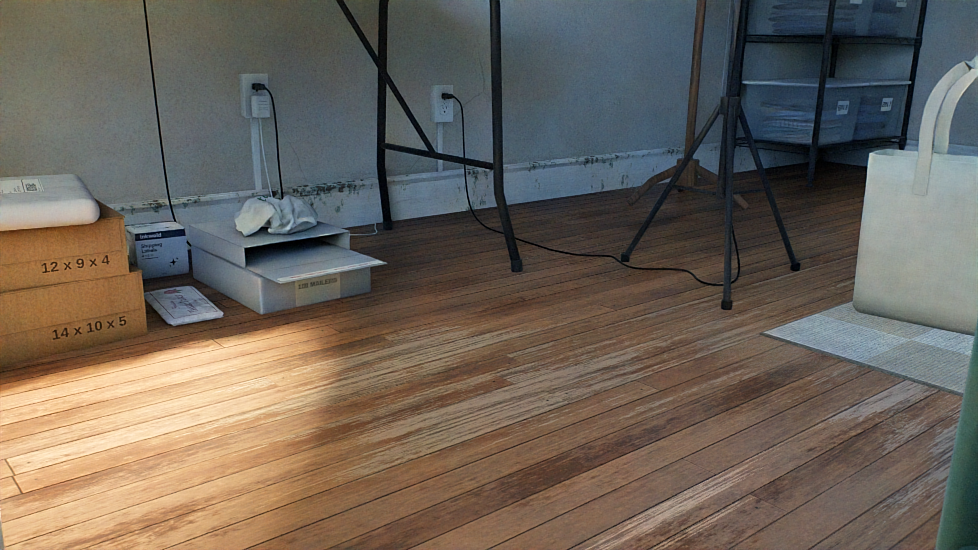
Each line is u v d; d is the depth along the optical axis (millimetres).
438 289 1959
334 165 2521
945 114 1751
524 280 2046
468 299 1888
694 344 1635
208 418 1281
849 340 1657
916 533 1018
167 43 2141
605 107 3215
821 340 1654
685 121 3544
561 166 3114
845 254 2363
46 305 1489
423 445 1208
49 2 1957
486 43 2786
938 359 1566
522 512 1042
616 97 3242
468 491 1088
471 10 2719
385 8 2315
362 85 2523
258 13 2274
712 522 1030
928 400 1399
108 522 1007
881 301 1790
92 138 2077
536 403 1355
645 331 1702
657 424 1289
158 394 1363
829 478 1141
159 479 1105
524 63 2910
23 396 1347
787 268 2203
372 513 1034
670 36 3365
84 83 2040
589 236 2521
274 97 2354
